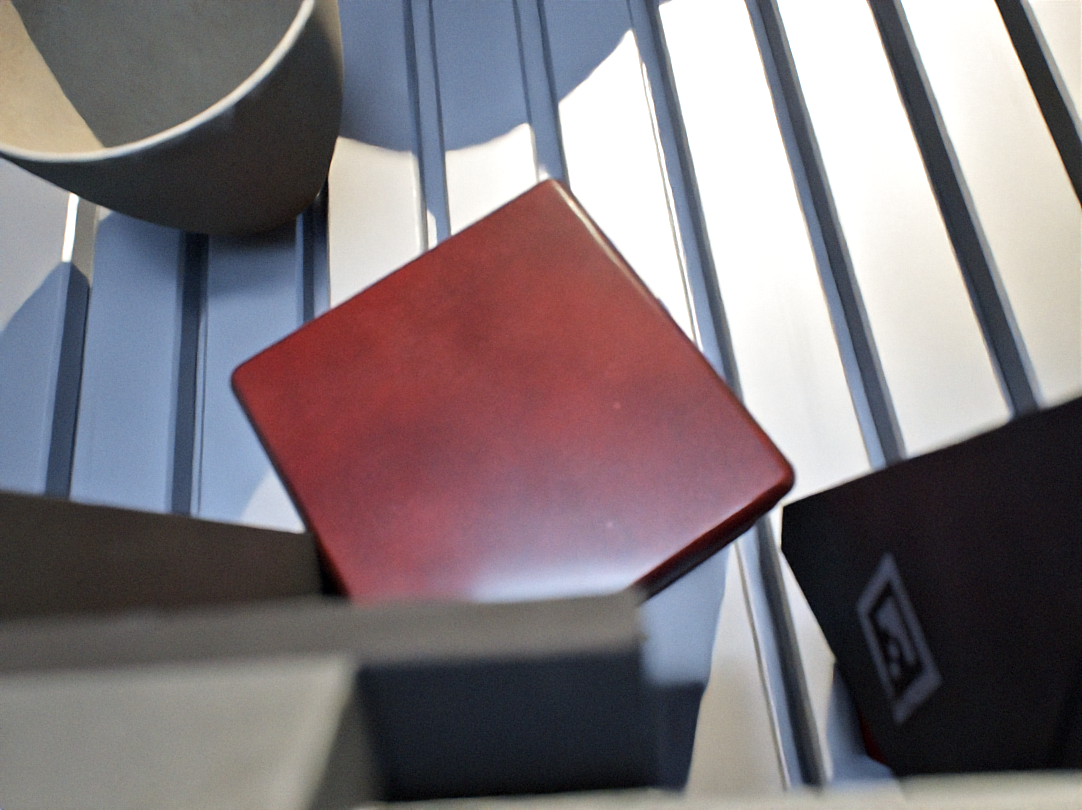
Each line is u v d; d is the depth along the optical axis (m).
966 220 0.207
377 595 0.119
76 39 0.200
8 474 0.204
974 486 0.067
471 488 0.124
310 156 0.187
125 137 0.214
